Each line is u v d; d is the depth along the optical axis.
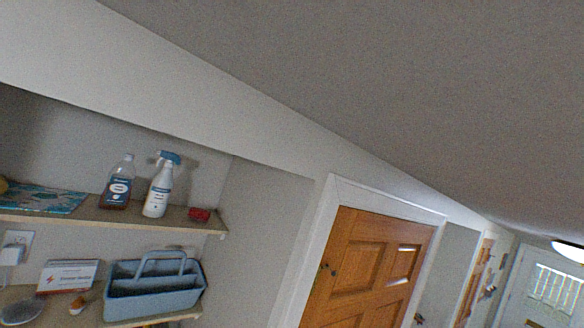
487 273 2.671
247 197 0.838
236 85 0.378
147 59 0.298
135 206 0.818
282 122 0.450
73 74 0.258
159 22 0.259
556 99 0.166
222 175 1.092
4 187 0.580
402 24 0.146
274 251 0.603
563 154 0.250
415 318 2.109
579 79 0.140
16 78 0.233
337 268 0.679
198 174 1.021
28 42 0.233
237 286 0.718
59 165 0.736
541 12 0.108
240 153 0.408
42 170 0.714
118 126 0.810
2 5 0.217
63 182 0.750
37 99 0.676
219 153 1.060
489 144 0.295
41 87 0.245
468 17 0.125
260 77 0.332
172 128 0.333
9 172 0.671
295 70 0.269
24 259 0.726
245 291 0.669
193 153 0.989
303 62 0.242
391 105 0.277
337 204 0.596
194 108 0.346
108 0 0.245
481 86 0.181
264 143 0.434
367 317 0.884
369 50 0.184
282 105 0.441
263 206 0.720
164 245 0.993
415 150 0.454
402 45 0.165
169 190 0.791
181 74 0.326
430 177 0.731
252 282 0.651
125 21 0.276
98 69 0.271
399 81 0.216
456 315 1.977
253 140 0.419
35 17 0.232
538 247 3.709
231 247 0.835
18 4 0.223
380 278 0.881
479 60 0.154
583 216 0.536
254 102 0.404
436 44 0.153
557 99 0.165
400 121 0.321
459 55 0.156
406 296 1.109
